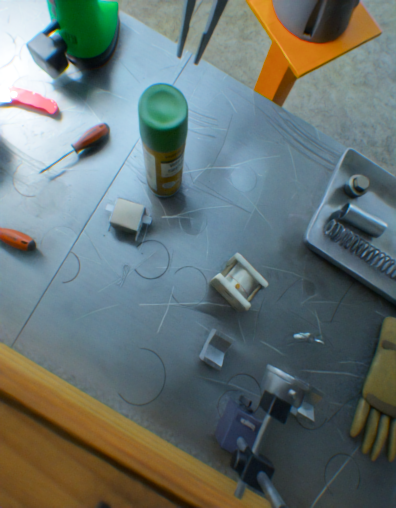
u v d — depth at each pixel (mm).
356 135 1681
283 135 586
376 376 491
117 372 472
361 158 568
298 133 591
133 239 513
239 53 1686
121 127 548
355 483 485
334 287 542
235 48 1688
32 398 183
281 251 542
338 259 548
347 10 770
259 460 331
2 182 504
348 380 514
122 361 476
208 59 1653
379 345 510
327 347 520
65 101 544
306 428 491
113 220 485
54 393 202
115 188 526
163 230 523
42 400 185
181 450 458
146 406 468
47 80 547
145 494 192
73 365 466
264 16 812
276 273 533
